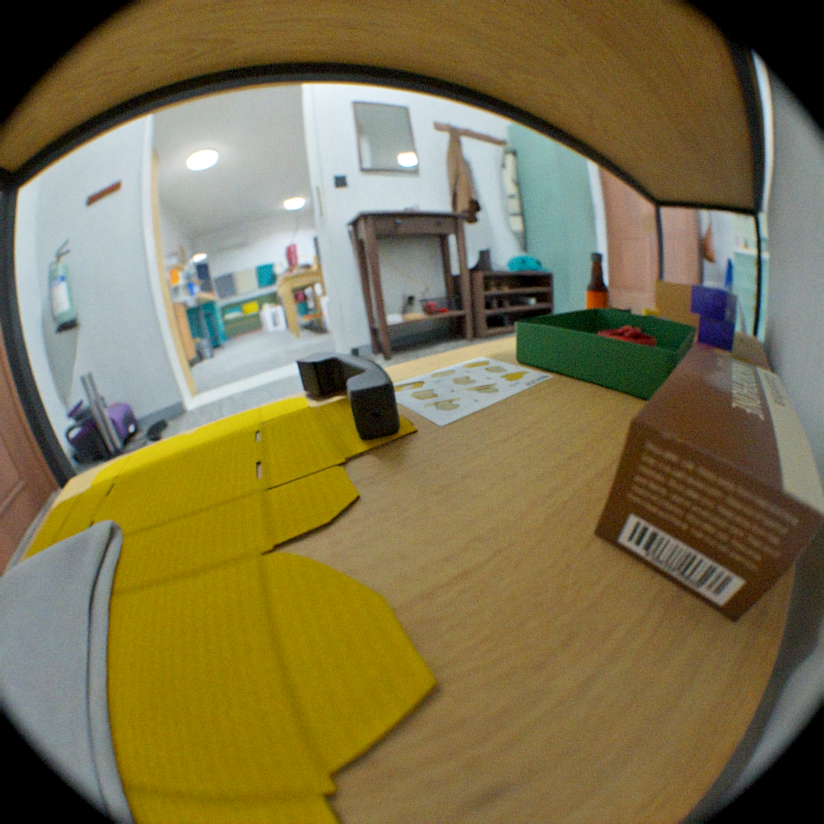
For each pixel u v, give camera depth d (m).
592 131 0.366
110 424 0.906
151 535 0.147
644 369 0.232
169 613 0.095
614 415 0.229
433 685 0.074
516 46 0.148
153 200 1.000
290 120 1.920
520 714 0.059
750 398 0.088
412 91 0.300
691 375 0.125
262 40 0.098
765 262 0.805
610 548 0.115
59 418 0.824
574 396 0.274
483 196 1.759
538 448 0.204
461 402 0.292
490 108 0.329
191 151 1.725
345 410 0.304
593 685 0.060
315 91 0.932
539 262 1.906
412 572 0.127
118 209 0.735
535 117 0.359
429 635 0.097
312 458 0.226
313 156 1.203
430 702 0.070
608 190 1.876
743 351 0.382
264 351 2.732
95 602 0.076
